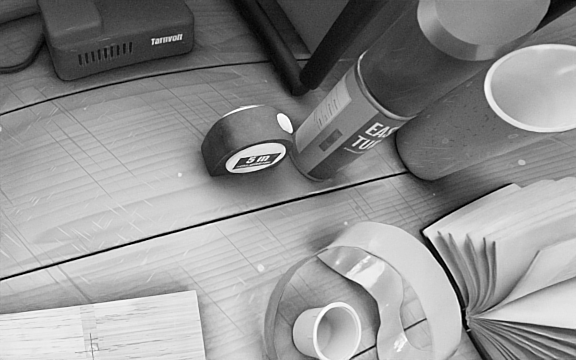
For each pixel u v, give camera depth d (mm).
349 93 198
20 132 310
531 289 244
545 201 254
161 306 266
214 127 264
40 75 322
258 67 326
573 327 220
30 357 258
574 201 244
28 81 321
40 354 259
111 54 298
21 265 290
